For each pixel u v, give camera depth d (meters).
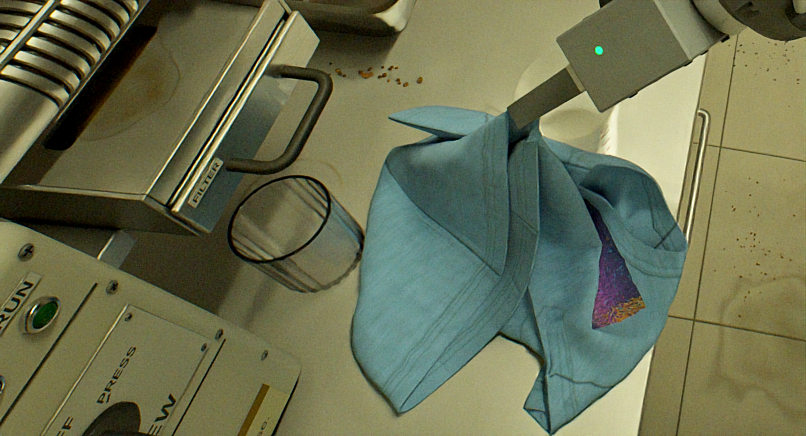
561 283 0.690
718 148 1.638
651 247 0.720
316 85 0.798
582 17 0.857
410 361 0.657
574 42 0.448
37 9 0.489
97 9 0.508
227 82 0.545
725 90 1.713
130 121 0.542
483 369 0.666
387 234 0.693
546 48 0.833
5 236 0.380
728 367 1.415
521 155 0.576
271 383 0.604
